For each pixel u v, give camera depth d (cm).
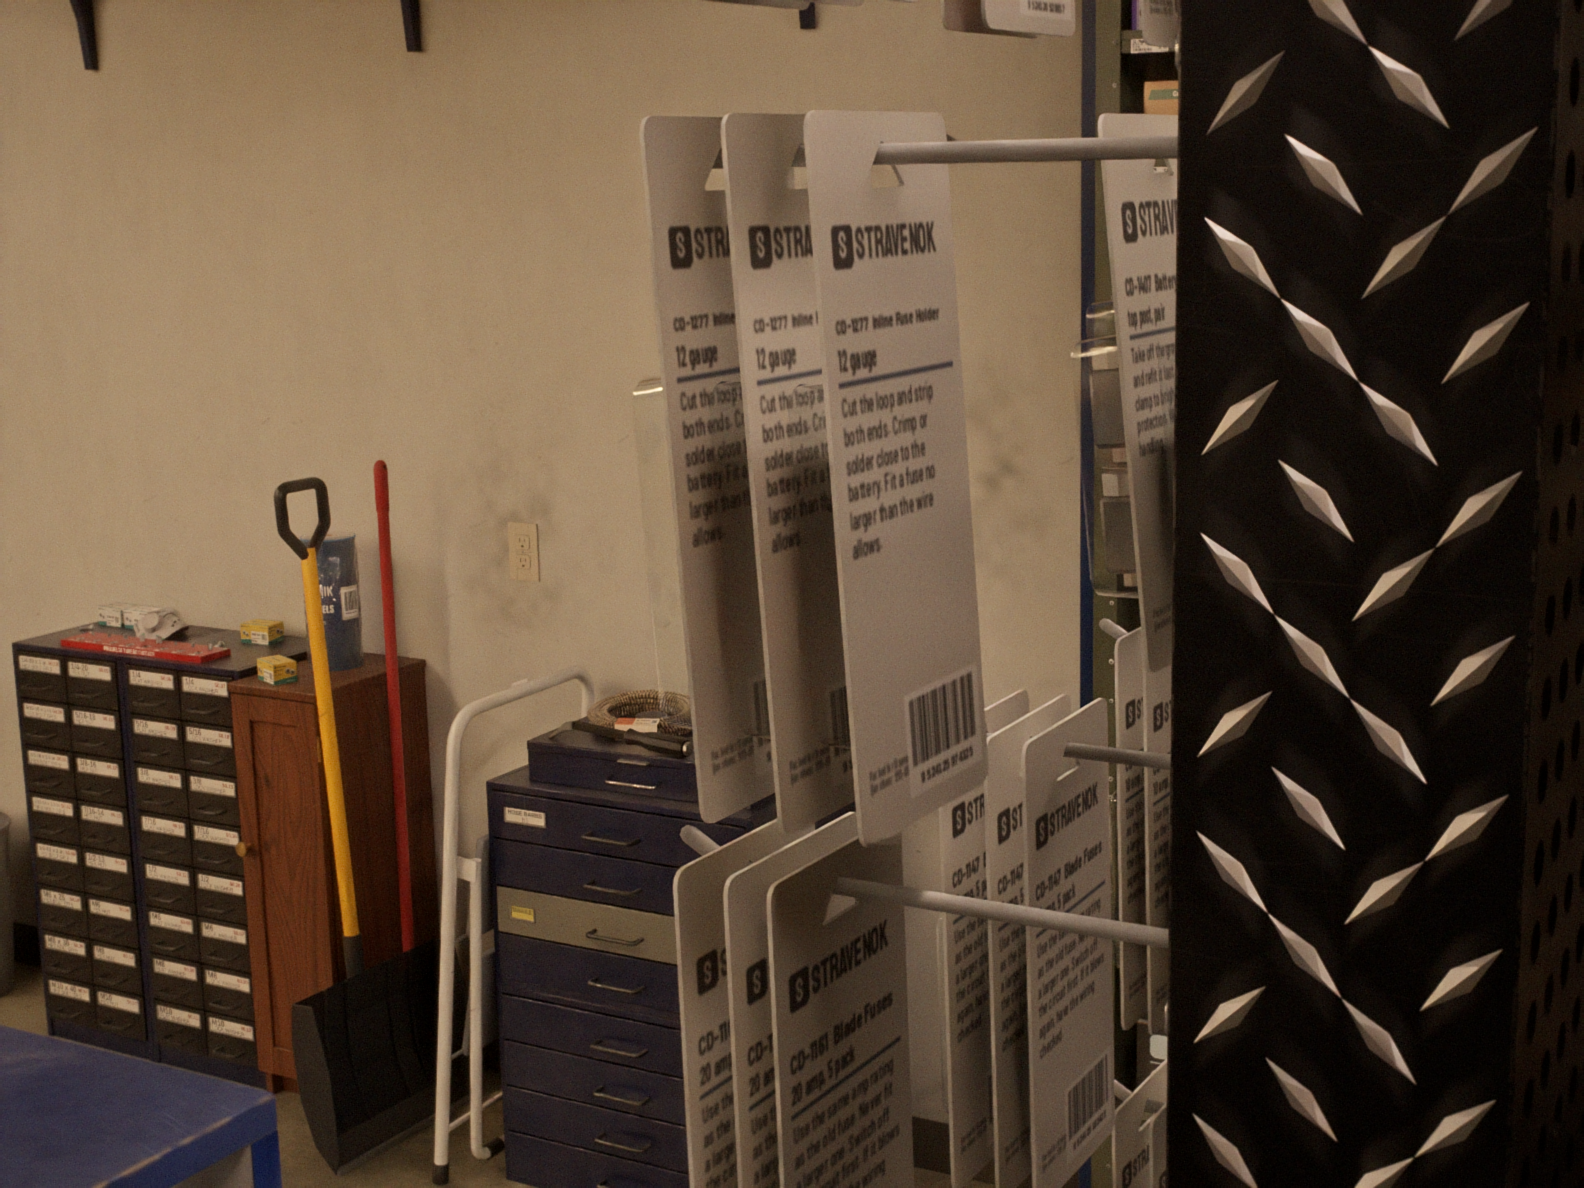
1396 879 37.4
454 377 430.7
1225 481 37.7
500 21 410.2
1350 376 36.3
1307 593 37.4
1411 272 35.5
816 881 53.4
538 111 409.5
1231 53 36.4
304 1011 407.9
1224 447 37.6
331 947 429.6
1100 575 330.4
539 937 393.1
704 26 388.7
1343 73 35.5
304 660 448.3
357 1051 425.4
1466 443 35.6
